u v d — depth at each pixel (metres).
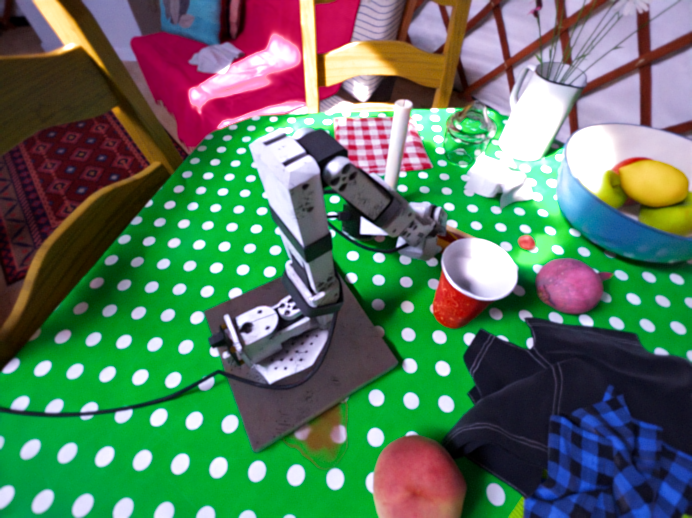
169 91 1.690
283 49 1.723
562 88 0.531
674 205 0.456
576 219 0.467
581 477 0.314
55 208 1.560
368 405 0.366
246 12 1.866
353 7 1.333
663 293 0.460
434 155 0.645
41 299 0.452
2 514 0.305
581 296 0.390
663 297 0.456
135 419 0.354
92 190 1.639
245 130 0.687
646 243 0.408
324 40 1.509
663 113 1.409
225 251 0.494
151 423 0.352
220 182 0.588
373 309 0.439
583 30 1.565
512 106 0.653
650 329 0.427
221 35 1.806
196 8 1.730
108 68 0.491
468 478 0.327
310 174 0.192
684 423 0.354
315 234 0.234
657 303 0.451
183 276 0.466
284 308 0.336
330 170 0.205
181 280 0.462
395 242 0.509
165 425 0.351
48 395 0.368
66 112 0.466
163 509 0.309
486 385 0.368
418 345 0.409
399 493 0.262
